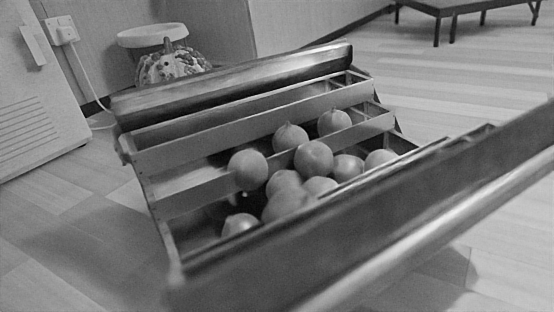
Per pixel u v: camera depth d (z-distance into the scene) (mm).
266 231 372
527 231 612
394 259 303
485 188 374
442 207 354
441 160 350
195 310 237
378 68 1510
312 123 753
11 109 844
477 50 1656
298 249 274
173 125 654
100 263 620
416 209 336
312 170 587
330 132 682
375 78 1396
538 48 1620
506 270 543
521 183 426
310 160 583
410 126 1004
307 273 279
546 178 741
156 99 611
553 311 476
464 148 366
